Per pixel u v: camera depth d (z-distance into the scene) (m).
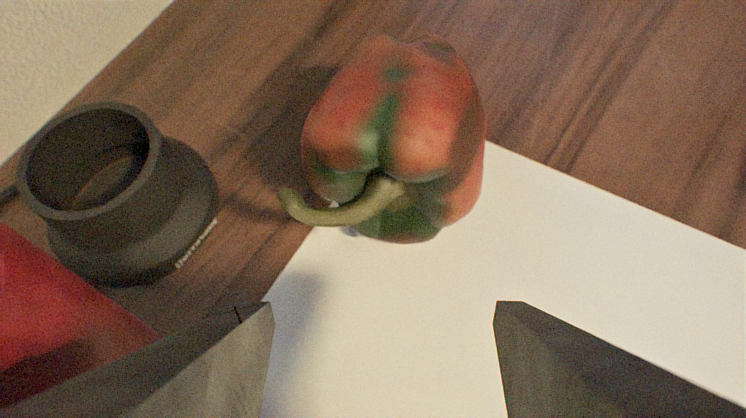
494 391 0.230
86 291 0.129
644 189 0.269
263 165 0.292
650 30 0.315
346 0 0.345
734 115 0.284
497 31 0.324
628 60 0.306
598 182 0.272
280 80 0.319
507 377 0.134
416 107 0.205
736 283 0.243
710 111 0.286
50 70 0.327
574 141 0.284
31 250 0.113
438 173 0.209
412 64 0.221
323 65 0.322
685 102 0.290
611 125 0.287
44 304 0.108
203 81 0.323
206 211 0.269
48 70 0.326
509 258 0.256
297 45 0.331
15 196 0.295
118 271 0.256
